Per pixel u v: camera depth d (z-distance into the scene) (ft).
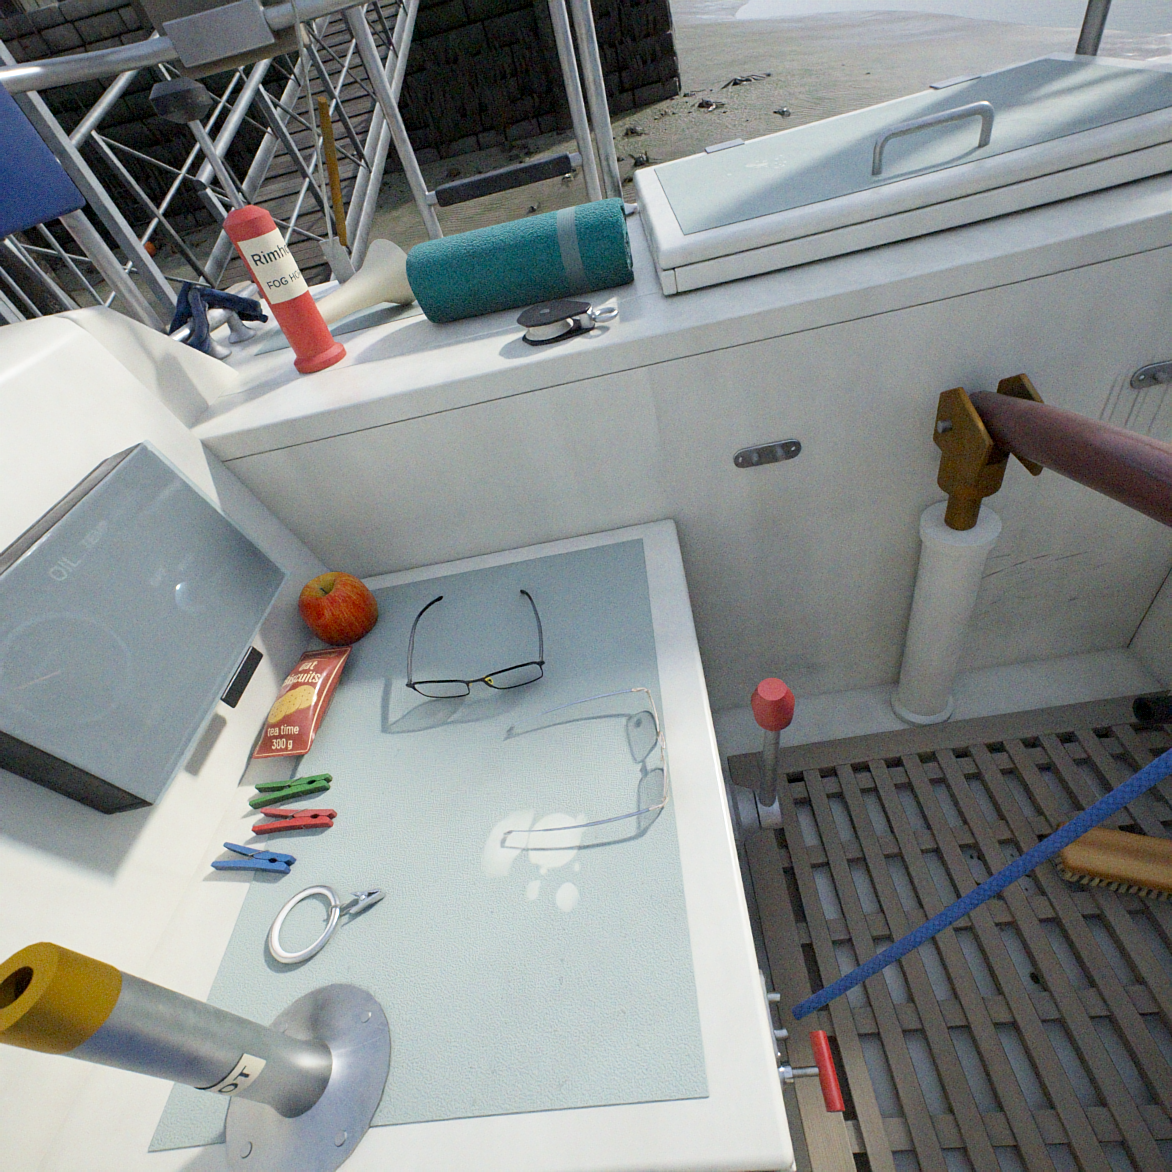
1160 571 2.704
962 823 2.638
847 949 2.406
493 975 1.384
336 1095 1.271
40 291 14.166
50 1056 1.384
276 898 1.627
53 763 1.392
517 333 2.174
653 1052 1.223
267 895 1.639
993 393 1.923
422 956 1.445
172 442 2.023
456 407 2.072
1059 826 2.325
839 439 2.203
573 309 2.019
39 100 5.373
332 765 1.898
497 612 2.228
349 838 1.706
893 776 2.753
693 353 1.974
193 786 1.799
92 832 1.548
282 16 2.488
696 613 2.781
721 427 2.156
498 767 1.767
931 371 2.041
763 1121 1.123
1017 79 2.501
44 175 1.898
